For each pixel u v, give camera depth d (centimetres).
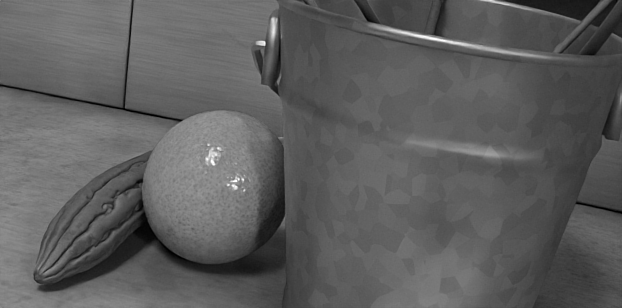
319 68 39.3
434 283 39.3
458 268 38.8
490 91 35.4
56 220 48.9
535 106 35.7
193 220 48.0
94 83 79.4
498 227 38.0
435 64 35.6
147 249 53.0
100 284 48.4
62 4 78.8
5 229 53.9
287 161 43.9
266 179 47.7
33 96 80.9
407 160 37.6
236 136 48.1
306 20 39.4
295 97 41.5
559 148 37.0
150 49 76.7
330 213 40.9
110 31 77.7
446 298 39.5
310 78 40.0
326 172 40.5
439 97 36.1
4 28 81.5
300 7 39.2
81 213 48.7
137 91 78.0
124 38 77.3
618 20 33.8
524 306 41.3
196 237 48.4
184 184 47.8
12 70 82.2
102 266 50.4
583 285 52.1
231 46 73.9
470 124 36.1
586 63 35.1
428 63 35.7
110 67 78.4
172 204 48.3
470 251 38.5
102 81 79.0
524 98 35.5
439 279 39.2
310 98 40.3
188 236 48.5
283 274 51.2
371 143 38.1
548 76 35.2
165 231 49.4
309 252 42.8
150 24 76.1
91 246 48.2
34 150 67.5
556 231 40.0
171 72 76.4
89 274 49.4
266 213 48.2
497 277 39.2
